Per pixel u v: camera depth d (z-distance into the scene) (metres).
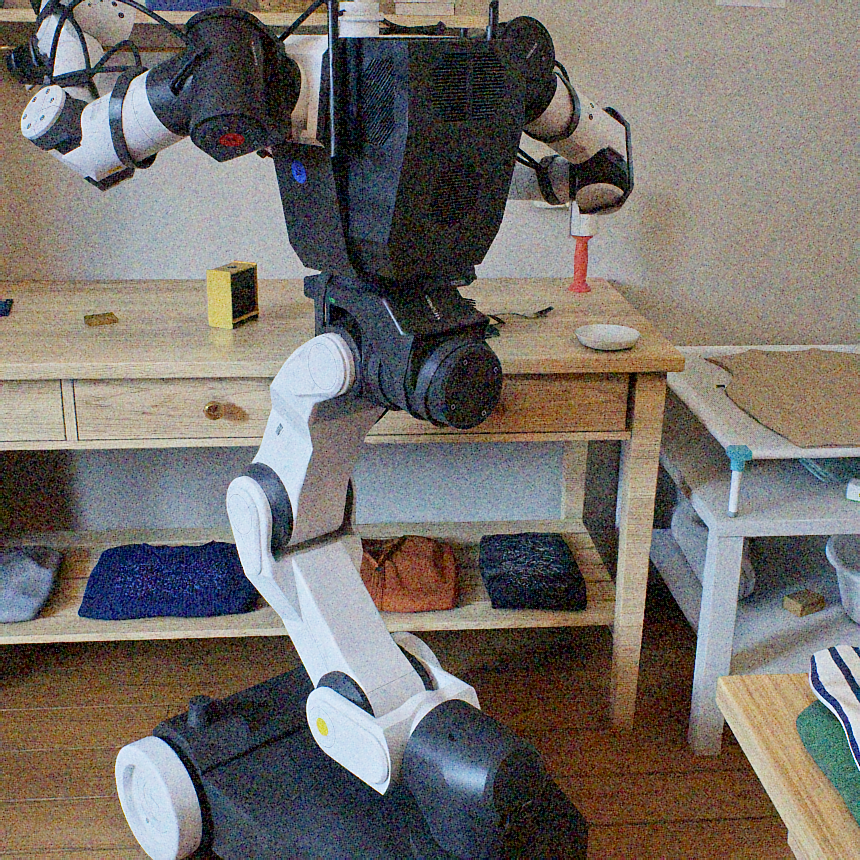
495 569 2.422
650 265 2.647
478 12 2.435
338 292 1.611
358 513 2.783
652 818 2.063
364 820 1.783
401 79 1.378
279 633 2.237
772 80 2.535
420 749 1.698
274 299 2.381
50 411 1.997
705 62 2.510
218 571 2.367
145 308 2.296
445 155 1.450
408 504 2.787
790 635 2.354
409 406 1.578
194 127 1.374
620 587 2.219
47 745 2.237
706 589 2.152
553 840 1.730
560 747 2.256
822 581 2.579
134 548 2.479
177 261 2.549
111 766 2.179
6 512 2.704
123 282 2.504
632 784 2.152
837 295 2.710
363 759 1.749
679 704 2.402
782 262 2.672
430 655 2.210
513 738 1.669
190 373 1.966
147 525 2.746
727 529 2.079
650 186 2.587
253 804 1.814
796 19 2.497
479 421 1.568
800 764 0.939
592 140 1.772
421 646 2.220
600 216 2.600
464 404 1.541
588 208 1.868
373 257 1.504
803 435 2.121
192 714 1.927
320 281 1.633
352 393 1.633
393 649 1.876
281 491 1.834
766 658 2.269
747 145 2.577
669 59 2.501
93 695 2.400
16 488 2.687
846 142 2.594
